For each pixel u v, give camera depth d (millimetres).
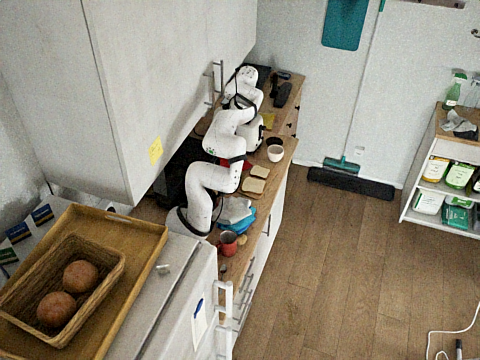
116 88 1063
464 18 2480
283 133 2829
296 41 2931
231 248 1798
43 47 1013
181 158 1803
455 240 3069
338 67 2950
